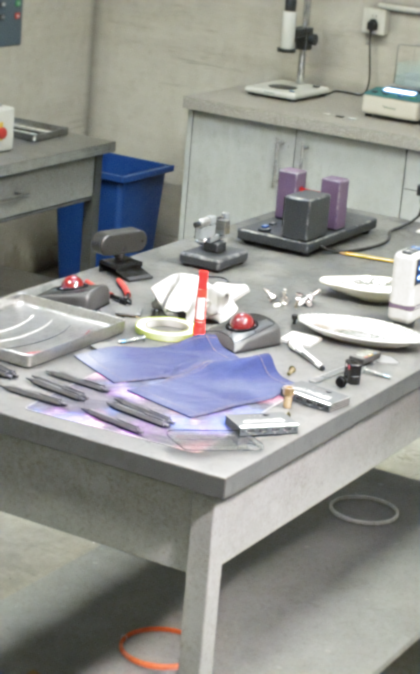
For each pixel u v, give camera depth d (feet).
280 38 20.650
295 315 10.810
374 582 12.180
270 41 20.726
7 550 13.902
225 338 10.227
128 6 21.630
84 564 12.065
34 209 18.206
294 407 9.308
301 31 19.486
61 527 8.968
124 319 10.341
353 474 10.000
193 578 8.574
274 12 20.617
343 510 13.401
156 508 8.632
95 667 10.649
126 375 9.550
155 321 10.523
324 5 20.267
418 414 10.703
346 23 20.173
